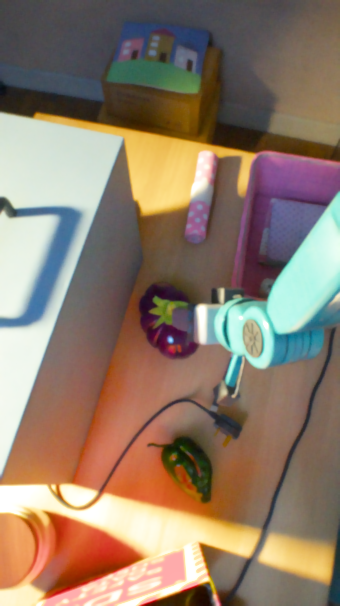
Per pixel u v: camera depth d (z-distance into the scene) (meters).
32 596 0.744
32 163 0.595
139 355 0.874
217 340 0.594
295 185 0.931
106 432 0.829
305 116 1.823
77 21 1.671
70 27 1.703
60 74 1.926
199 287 0.916
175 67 1.432
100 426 0.833
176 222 0.965
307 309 0.411
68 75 1.923
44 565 0.686
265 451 0.813
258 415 0.833
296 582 0.743
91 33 1.706
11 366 0.508
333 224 0.364
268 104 1.816
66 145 0.603
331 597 1.144
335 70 1.595
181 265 0.933
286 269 0.433
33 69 1.939
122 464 0.811
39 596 0.744
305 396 0.842
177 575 0.540
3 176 0.590
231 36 1.577
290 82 1.692
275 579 0.745
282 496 0.787
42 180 0.586
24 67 1.945
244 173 1.001
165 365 0.867
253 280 0.910
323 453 0.809
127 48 1.461
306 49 1.549
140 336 0.886
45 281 0.541
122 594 0.535
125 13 1.593
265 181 0.939
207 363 0.867
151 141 1.033
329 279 0.377
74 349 0.621
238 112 1.874
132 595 0.512
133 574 0.647
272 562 0.754
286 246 0.894
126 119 1.674
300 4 1.410
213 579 0.748
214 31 1.575
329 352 0.861
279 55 1.598
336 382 0.849
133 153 1.024
